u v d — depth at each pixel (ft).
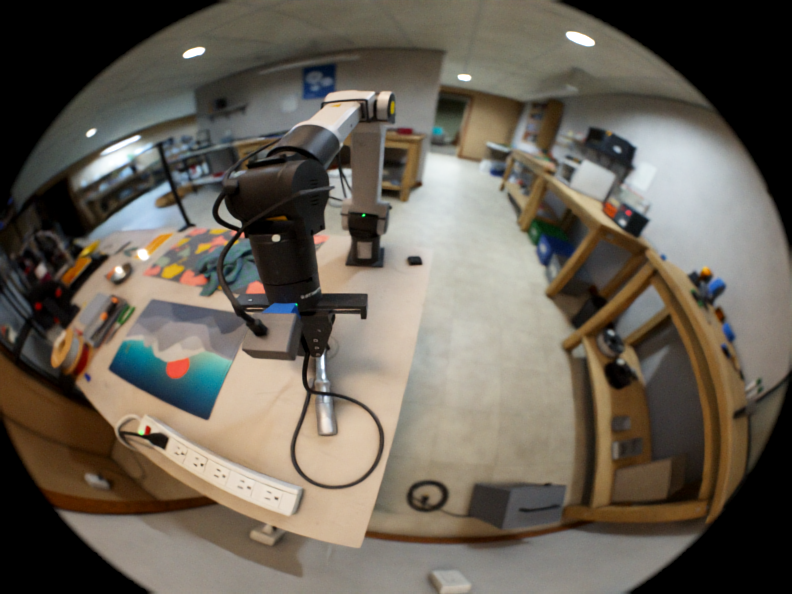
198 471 0.714
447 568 1.087
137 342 1.217
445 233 6.869
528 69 3.553
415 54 4.038
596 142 3.671
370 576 0.888
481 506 2.115
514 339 4.444
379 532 2.092
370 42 3.245
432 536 2.056
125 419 0.802
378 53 4.119
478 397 3.623
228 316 1.465
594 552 0.659
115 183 8.046
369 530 2.113
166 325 1.354
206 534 0.815
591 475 2.489
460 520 2.235
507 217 8.355
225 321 1.435
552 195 8.449
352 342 1.424
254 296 0.822
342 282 1.754
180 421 0.949
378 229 1.575
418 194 8.965
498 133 13.592
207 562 0.429
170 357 1.197
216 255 1.684
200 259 1.746
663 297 1.972
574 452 2.862
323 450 0.995
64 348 0.731
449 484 2.658
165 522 0.644
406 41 3.086
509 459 2.896
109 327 1.220
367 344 1.423
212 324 1.408
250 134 7.836
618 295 2.930
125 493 1.127
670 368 2.473
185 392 1.068
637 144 2.696
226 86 4.942
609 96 2.536
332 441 1.031
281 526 0.675
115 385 0.958
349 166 8.613
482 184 11.245
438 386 3.732
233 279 1.639
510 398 3.615
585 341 3.641
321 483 0.876
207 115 5.907
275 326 0.611
